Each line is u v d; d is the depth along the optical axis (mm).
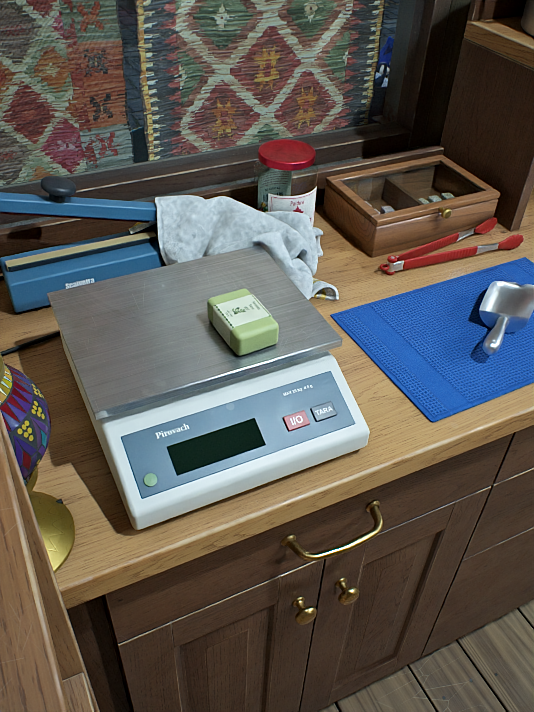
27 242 1043
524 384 896
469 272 1103
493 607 1428
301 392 773
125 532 705
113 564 676
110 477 759
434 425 837
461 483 973
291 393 769
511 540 1218
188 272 883
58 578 662
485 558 1216
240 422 740
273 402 760
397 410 855
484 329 984
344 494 784
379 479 800
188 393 750
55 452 784
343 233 1185
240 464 721
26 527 481
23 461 551
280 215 1051
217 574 822
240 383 765
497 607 1441
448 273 1099
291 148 1059
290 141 1078
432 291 1053
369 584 1065
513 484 1061
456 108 1248
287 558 878
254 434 738
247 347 750
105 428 707
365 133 1612
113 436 704
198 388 731
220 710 1105
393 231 1109
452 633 1413
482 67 1163
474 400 869
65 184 914
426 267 1110
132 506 678
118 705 964
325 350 787
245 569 846
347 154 1587
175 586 796
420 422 840
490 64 1145
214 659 972
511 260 1135
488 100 1171
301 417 755
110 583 683
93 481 754
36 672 272
